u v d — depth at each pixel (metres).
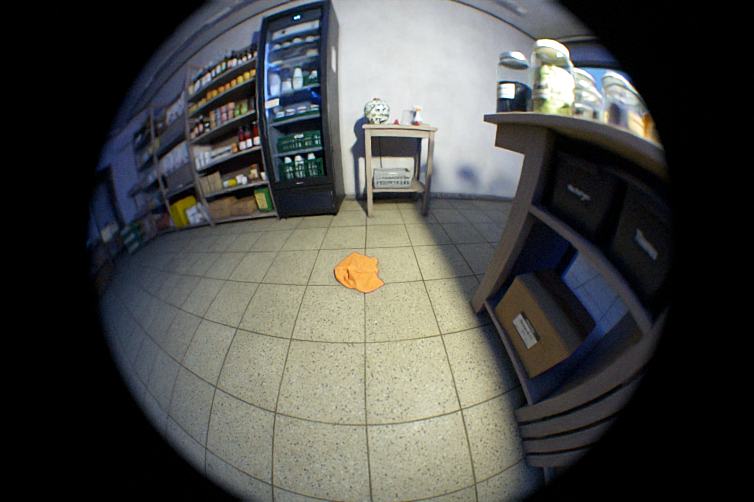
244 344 0.479
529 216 0.370
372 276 0.835
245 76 0.657
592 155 0.217
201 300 0.601
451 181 1.758
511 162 1.615
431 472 0.157
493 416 0.276
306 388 0.394
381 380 0.440
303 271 0.875
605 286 0.542
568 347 0.194
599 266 0.147
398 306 0.700
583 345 0.275
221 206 1.289
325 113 0.948
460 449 0.209
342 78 1.107
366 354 0.520
